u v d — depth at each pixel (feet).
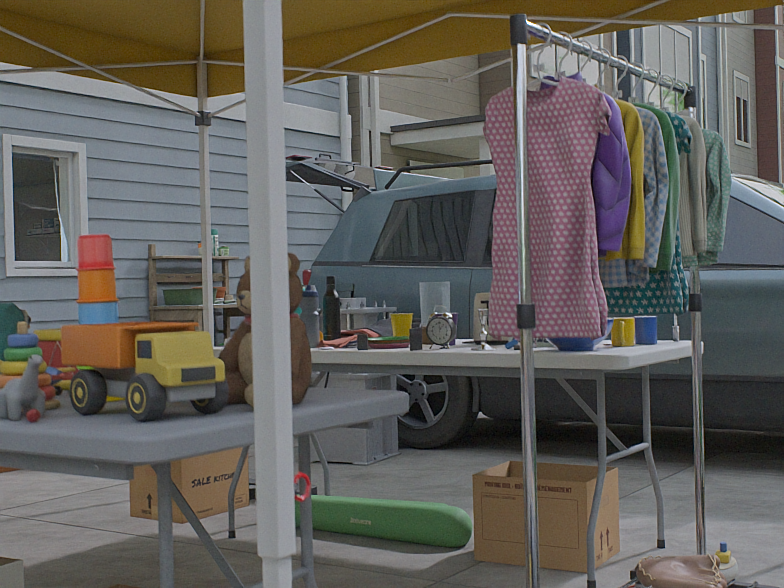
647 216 8.076
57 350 8.317
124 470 5.712
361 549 13.082
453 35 14.977
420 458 19.878
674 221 8.368
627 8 13.566
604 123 7.196
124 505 16.192
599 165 7.503
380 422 20.308
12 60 14.657
